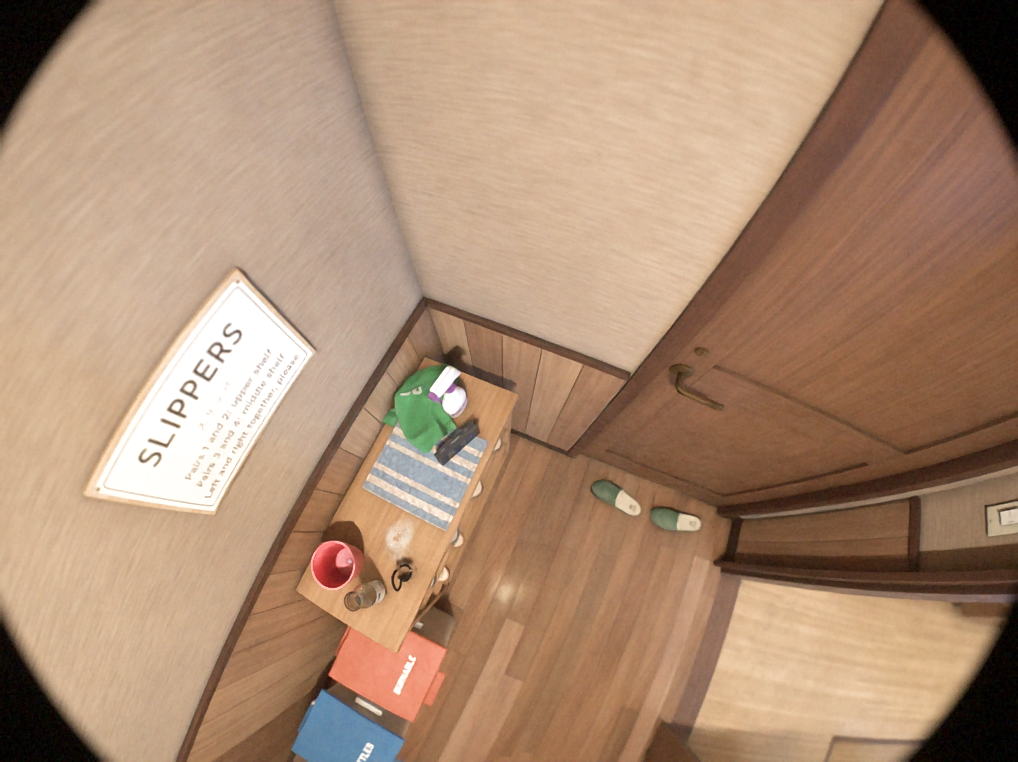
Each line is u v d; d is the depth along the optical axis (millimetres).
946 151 186
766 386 644
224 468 427
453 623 1266
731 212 354
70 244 178
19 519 168
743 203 337
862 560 698
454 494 816
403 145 465
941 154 191
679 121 296
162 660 357
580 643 1263
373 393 787
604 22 241
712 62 233
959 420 414
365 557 753
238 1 200
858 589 665
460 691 1180
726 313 525
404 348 852
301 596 755
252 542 539
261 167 330
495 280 677
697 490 1390
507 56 304
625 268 509
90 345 221
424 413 895
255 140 306
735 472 1085
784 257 391
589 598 1344
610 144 352
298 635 793
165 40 169
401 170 512
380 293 675
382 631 681
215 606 470
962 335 311
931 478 525
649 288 522
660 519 1445
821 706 1019
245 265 368
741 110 257
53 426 199
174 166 239
